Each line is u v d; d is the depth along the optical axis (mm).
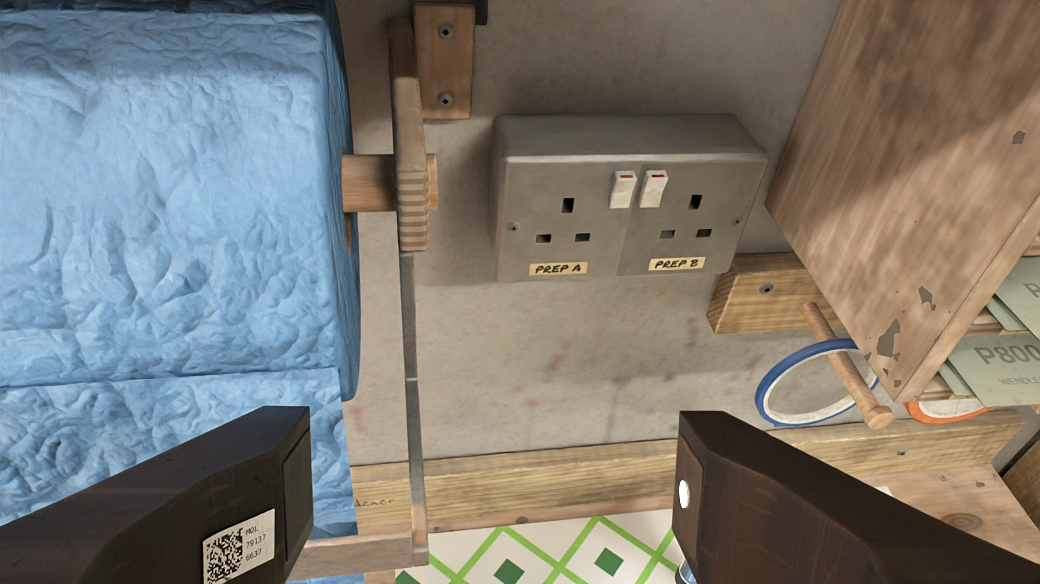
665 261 422
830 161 390
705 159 376
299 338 220
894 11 335
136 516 95
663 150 374
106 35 204
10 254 193
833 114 386
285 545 123
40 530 90
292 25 215
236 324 213
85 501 98
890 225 345
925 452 696
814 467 115
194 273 203
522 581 601
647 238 407
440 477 592
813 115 404
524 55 369
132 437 232
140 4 214
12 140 190
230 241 202
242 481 113
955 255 306
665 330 539
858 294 372
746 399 619
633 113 403
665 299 515
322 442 248
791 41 388
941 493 705
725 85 400
